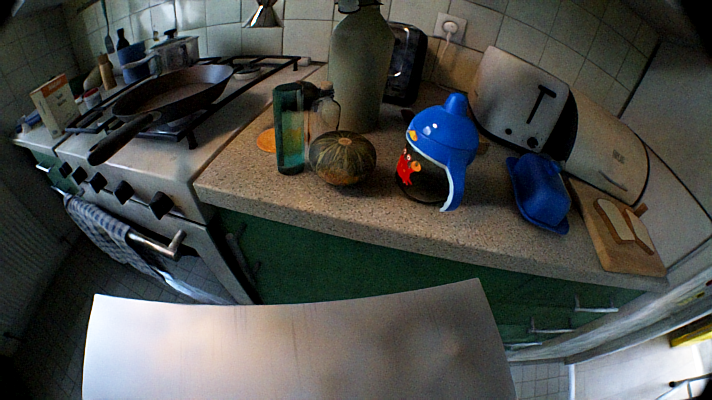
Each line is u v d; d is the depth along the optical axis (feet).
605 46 1.056
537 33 1.330
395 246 0.922
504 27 1.423
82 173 1.098
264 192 0.899
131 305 0.577
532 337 1.942
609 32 0.926
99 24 1.563
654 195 1.060
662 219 0.946
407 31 1.148
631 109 1.281
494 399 0.506
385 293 1.451
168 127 1.197
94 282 2.861
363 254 1.147
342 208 0.887
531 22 1.272
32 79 1.292
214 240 1.350
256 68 1.787
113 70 2.283
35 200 2.060
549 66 1.529
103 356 0.421
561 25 1.151
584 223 1.010
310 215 0.883
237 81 1.728
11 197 1.417
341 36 0.849
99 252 3.282
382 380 0.566
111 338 0.475
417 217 0.896
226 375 0.516
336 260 1.244
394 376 0.576
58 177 1.620
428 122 0.728
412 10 1.563
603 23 0.897
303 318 0.675
